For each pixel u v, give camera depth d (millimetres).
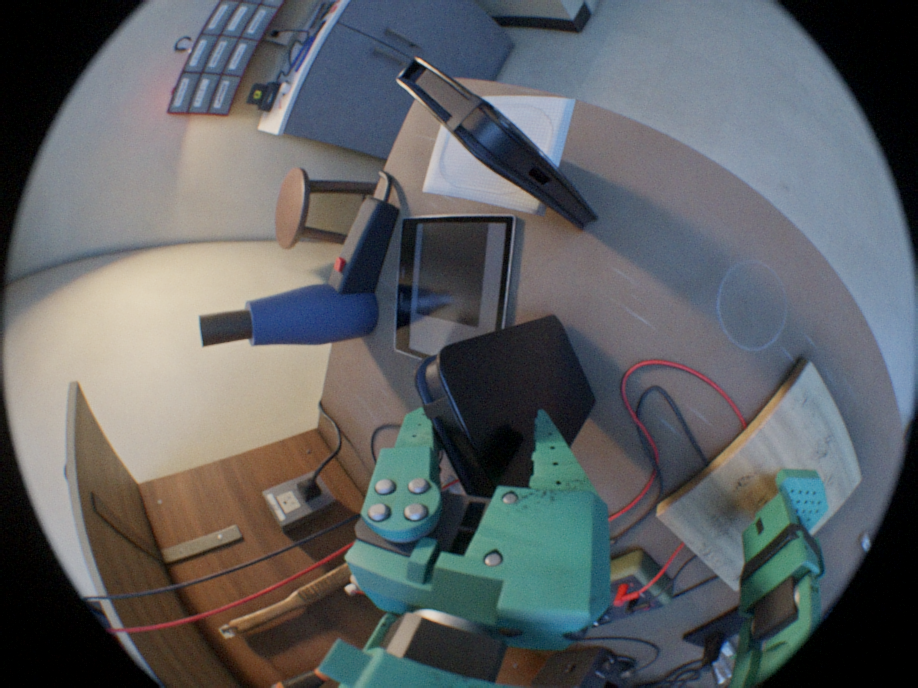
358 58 640
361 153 1314
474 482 115
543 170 113
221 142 748
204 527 277
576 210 169
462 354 126
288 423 576
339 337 345
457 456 119
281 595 265
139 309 516
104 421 254
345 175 1340
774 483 111
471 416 114
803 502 78
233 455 420
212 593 193
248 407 548
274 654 165
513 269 256
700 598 148
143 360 433
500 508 68
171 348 519
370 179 1468
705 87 537
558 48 849
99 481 102
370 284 362
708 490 152
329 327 321
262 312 262
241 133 794
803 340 108
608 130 180
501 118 81
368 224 310
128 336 435
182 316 616
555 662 244
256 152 910
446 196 287
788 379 116
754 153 510
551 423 119
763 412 131
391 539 63
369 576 54
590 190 202
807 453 91
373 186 1060
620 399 213
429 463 84
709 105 562
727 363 155
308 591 282
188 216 826
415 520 63
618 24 630
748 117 465
